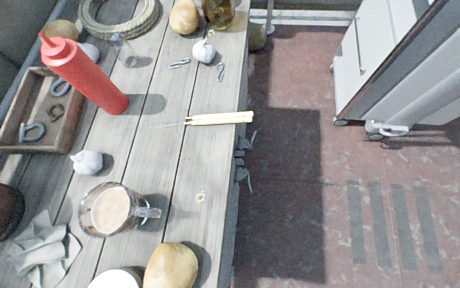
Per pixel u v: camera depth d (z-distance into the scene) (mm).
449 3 561
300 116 1298
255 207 1125
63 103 478
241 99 712
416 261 996
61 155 440
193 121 438
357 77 974
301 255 1033
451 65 627
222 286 567
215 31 538
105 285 321
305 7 1397
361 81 933
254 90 1384
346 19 1416
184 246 338
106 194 336
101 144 444
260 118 1309
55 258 353
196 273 324
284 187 1153
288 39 1520
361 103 1025
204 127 443
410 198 1096
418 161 1160
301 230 1072
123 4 594
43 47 319
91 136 452
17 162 440
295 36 1526
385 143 1207
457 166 1139
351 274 993
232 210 715
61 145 421
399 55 737
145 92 484
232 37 527
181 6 489
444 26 622
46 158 439
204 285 342
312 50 1472
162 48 528
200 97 470
